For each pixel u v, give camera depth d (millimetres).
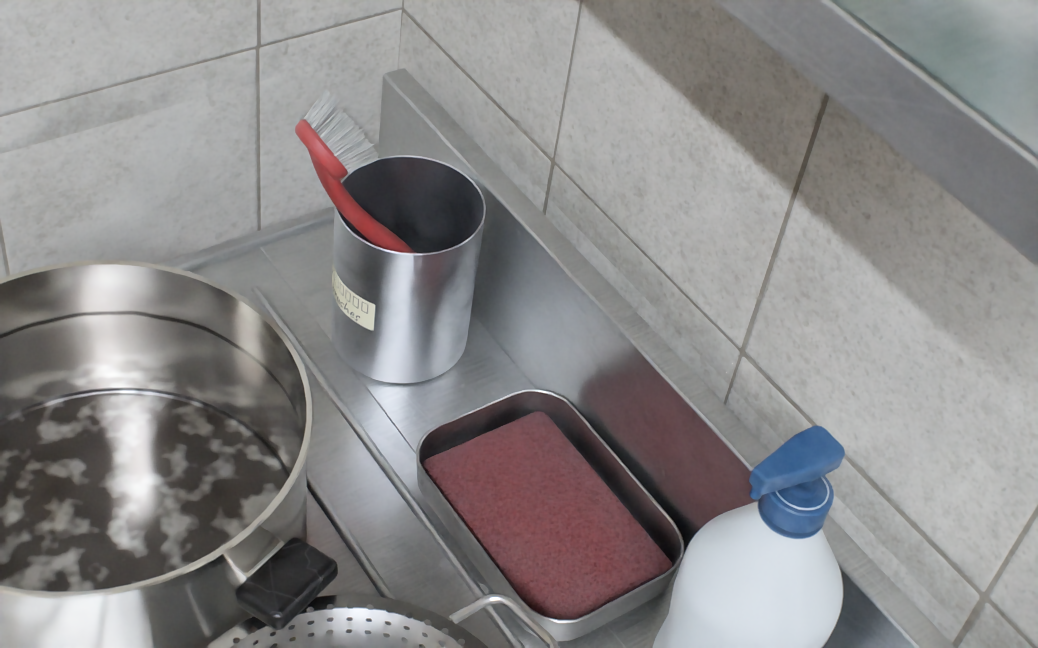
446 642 777
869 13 474
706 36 801
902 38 466
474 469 947
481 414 968
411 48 1096
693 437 873
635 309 954
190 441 945
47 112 966
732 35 783
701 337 902
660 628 831
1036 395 686
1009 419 705
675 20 820
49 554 872
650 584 879
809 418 837
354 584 890
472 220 994
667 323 928
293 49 1053
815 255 786
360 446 967
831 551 746
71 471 917
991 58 464
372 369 1002
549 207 1004
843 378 800
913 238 719
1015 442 707
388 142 1091
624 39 866
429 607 884
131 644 764
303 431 860
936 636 766
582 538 917
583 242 981
